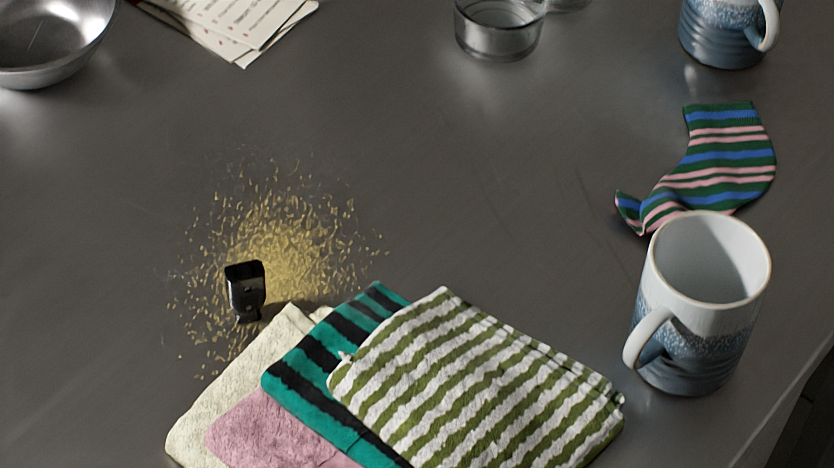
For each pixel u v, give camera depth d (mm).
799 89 1288
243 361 1057
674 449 1051
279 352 1064
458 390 1010
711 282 1095
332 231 1160
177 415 1048
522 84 1272
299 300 1117
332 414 1001
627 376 1089
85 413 1044
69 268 1124
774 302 1139
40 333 1085
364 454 985
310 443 1004
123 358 1075
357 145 1218
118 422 1041
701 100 1272
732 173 1215
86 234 1145
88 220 1154
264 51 1279
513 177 1205
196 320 1100
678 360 1044
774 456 2049
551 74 1282
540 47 1302
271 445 998
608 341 1108
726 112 1260
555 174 1210
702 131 1242
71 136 1209
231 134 1219
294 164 1202
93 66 1260
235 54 1272
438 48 1294
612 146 1232
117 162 1193
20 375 1061
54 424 1037
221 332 1095
